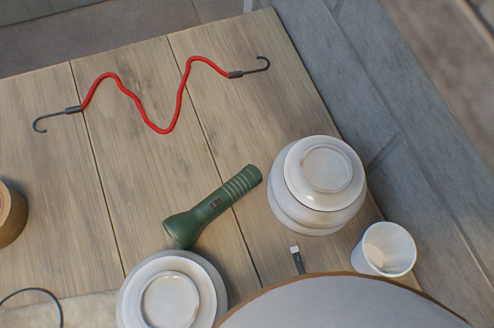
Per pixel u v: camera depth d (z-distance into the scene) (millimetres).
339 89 610
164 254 476
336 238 576
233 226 577
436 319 199
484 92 109
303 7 638
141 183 598
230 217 582
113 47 1752
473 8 106
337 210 487
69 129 629
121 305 447
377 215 592
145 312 430
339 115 638
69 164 606
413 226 533
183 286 443
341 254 567
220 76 679
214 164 615
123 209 581
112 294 532
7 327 512
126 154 616
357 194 495
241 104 658
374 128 548
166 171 607
